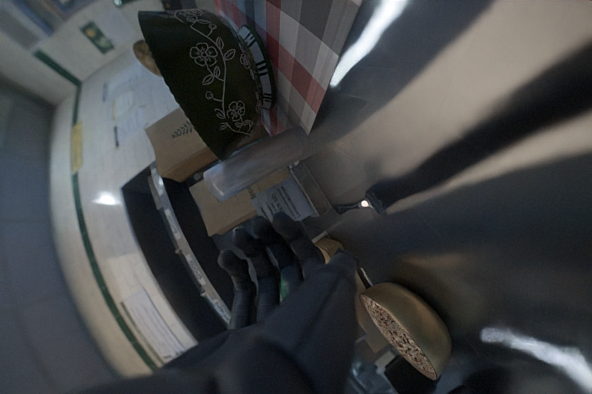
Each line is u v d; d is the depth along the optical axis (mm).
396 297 125
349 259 77
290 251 109
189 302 469
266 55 142
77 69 460
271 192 247
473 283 61
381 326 140
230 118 152
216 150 170
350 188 166
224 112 141
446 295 88
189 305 459
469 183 50
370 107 84
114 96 611
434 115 52
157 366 448
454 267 74
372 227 162
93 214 513
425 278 108
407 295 122
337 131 131
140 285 523
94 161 546
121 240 535
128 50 668
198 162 404
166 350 480
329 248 292
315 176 244
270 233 99
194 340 369
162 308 526
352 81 82
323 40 75
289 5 71
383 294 138
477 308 60
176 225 422
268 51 138
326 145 162
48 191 434
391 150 89
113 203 550
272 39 117
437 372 64
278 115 236
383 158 99
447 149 54
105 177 554
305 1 60
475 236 55
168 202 427
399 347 113
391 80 60
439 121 51
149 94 656
